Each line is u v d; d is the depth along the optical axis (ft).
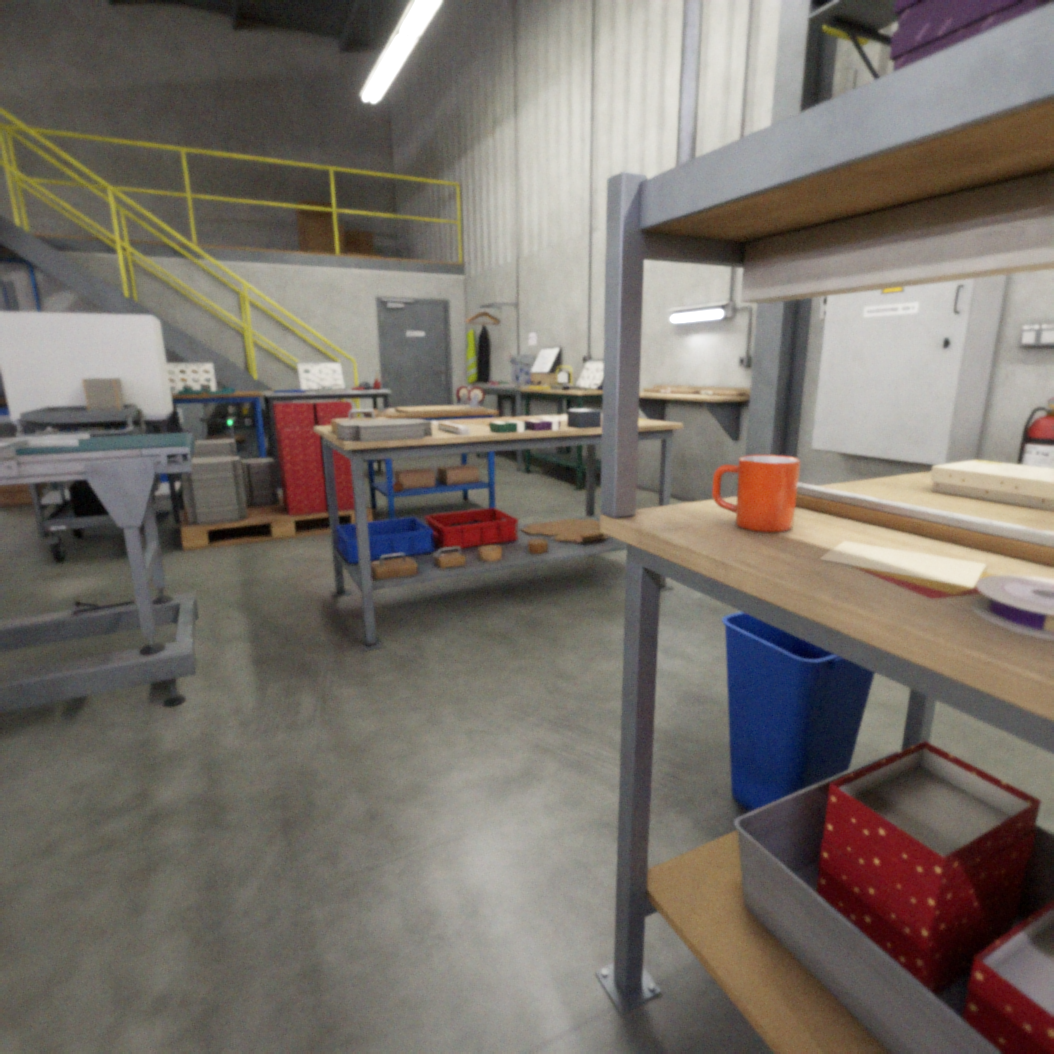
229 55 33.571
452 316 30.230
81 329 13.614
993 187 2.078
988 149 1.758
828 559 2.377
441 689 7.343
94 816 5.295
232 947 4.087
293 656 8.212
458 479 16.229
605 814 5.275
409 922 4.261
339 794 5.546
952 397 10.034
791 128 2.019
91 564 12.160
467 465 16.807
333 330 27.957
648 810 3.478
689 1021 3.605
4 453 5.836
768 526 2.765
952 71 1.584
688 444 17.163
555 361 23.217
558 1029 3.566
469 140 27.957
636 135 17.591
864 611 1.892
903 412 10.778
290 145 35.730
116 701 7.129
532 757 6.052
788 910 3.160
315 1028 3.581
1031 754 6.042
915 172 1.964
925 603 1.949
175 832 5.105
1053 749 1.566
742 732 5.168
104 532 14.549
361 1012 3.668
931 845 2.998
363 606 8.312
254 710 6.920
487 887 4.543
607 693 7.226
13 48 29.791
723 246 3.015
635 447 3.020
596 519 12.002
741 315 14.932
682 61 2.591
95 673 6.529
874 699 7.055
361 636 8.809
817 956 3.039
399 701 7.085
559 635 8.794
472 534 10.144
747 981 3.084
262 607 9.906
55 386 13.638
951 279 2.338
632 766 3.358
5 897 4.487
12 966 3.967
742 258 3.082
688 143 2.645
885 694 7.160
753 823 3.494
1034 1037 2.456
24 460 6.003
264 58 34.294
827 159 1.919
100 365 13.900
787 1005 2.967
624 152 18.245
